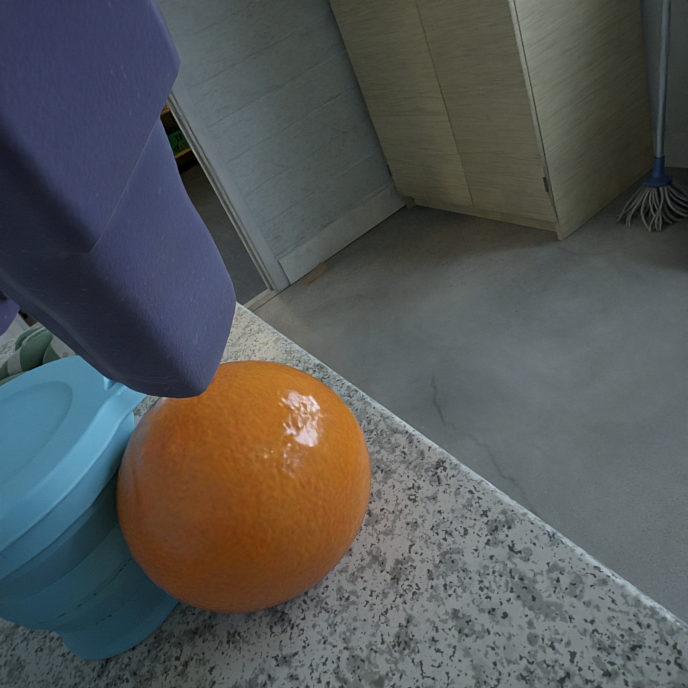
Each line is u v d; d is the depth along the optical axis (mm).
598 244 1816
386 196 2591
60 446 159
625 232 1810
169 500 147
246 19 2065
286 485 149
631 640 140
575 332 1540
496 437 1363
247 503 145
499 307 1760
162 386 63
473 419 1437
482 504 186
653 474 1133
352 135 2428
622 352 1418
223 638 185
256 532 145
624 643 140
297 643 173
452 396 1532
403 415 1548
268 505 146
